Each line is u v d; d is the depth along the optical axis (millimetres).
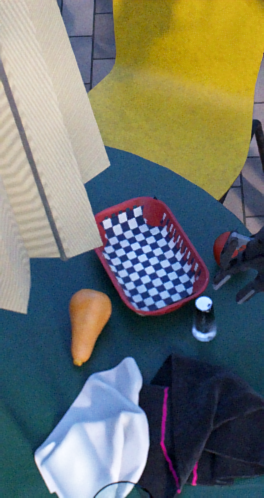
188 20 2563
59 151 1269
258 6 2470
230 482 1630
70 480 1635
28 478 1643
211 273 1911
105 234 1958
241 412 1680
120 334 1824
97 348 1805
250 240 1702
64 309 1858
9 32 1152
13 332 1826
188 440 1646
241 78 2577
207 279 1842
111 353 1798
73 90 1363
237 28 2524
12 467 1655
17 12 1141
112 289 1887
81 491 1625
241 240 1704
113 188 2046
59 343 1811
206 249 1947
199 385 1729
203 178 2424
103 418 1707
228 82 2596
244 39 2529
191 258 1896
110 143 2506
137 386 1721
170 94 2626
